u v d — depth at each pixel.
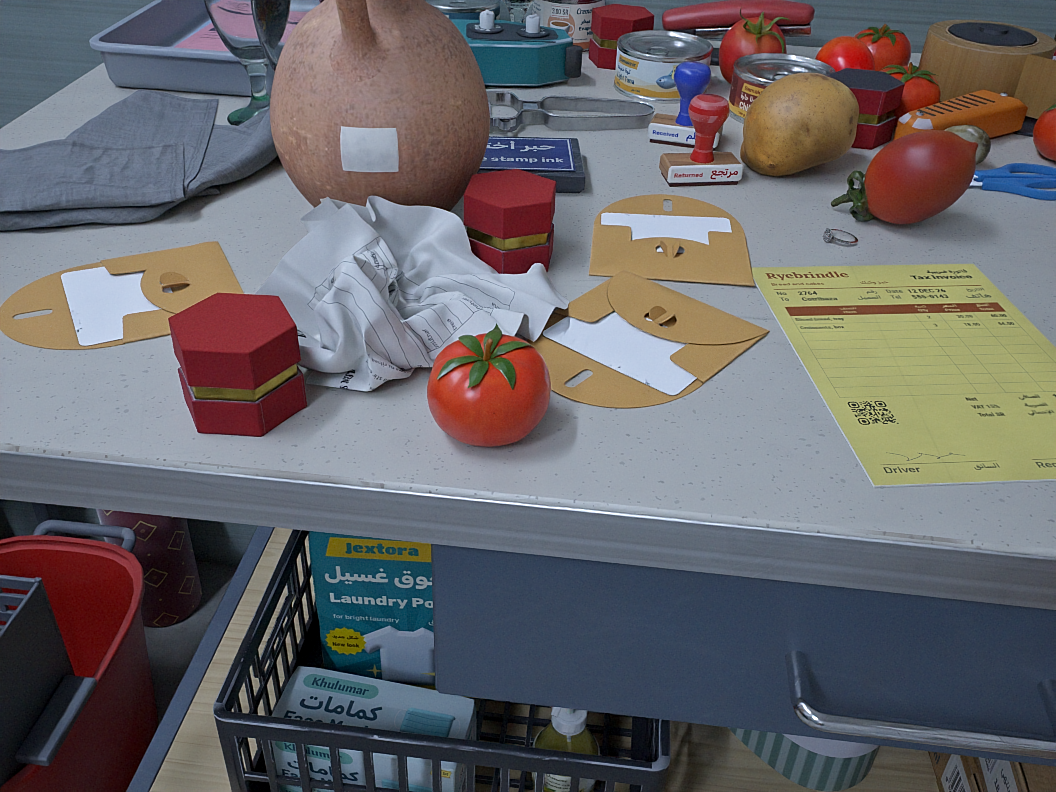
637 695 0.521
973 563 0.425
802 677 0.474
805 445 0.474
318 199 0.604
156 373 0.506
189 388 0.464
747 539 0.432
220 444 0.461
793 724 0.519
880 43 0.905
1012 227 0.682
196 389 0.454
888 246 0.652
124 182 0.662
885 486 0.450
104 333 0.533
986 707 0.495
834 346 0.546
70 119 0.791
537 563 0.474
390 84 0.557
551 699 0.531
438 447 0.464
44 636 1.024
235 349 0.440
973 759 0.978
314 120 0.567
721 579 0.466
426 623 1.040
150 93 0.813
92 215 0.631
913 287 0.605
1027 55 0.823
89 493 0.463
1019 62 0.826
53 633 1.041
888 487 0.451
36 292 0.567
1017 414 0.499
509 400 0.440
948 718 0.503
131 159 0.709
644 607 0.483
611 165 0.750
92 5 1.095
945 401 0.506
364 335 0.476
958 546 0.424
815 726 0.457
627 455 0.464
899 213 0.651
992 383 0.521
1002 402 0.507
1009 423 0.492
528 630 0.502
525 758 0.841
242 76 0.830
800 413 0.496
